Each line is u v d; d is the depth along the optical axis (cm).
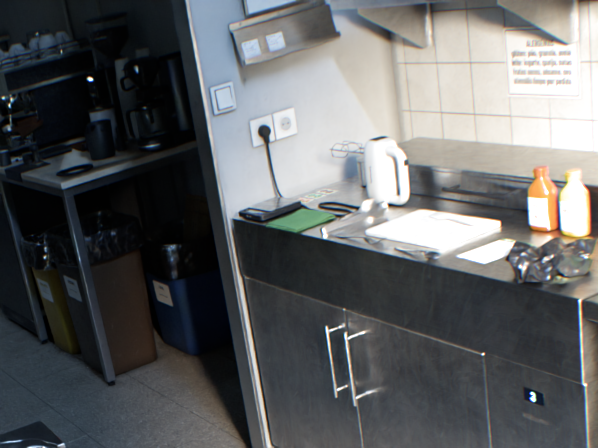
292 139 345.5
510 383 248.2
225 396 444.4
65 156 500.5
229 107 332.2
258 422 371.6
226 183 340.4
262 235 326.4
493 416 258.0
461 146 319.2
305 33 332.0
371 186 311.9
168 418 437.1
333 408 325.3
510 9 271.7
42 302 554.7
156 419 438.9
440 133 343.1
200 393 453.0
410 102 350.8
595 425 231.7
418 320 270.6
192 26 319.3
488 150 307.8
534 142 308.7
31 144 490.3
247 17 327.0
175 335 501.3
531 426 246.9
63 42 530.8
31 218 539.2
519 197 278.9
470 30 315.8
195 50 321.9
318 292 308.9
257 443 378.3
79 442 435.2
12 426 466.0
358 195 330.3
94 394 478.4
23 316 574.1
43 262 508.0
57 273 512.7
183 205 519.3
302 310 321.4
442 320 261.8
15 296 569.9
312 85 342.8
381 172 307.4
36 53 527.5
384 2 300.6
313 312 316.1
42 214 540.9
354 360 305.1
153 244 478.7
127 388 476.2
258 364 365.3
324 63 342.3
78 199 546.4
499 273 242.6
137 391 470.5
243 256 342.1
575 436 235.0
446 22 323.5
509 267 244.7
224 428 416.8
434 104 340.8
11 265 556.1
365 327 294.1
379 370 295.3
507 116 314.6
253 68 332.7
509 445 256.5
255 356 363.8
